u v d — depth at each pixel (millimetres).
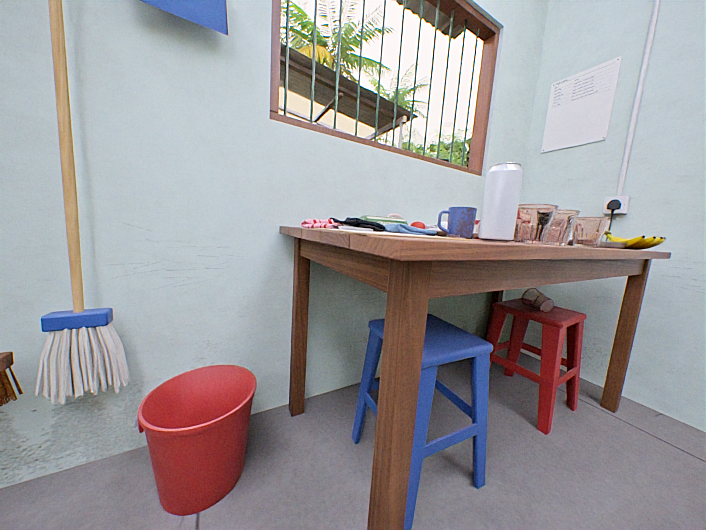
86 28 604
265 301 914
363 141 1039
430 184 1234
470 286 457
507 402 1122
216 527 595
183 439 561
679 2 1072
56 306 648
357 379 1184
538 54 1518
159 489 610
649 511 698
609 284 1269
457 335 734
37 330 637
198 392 780
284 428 896
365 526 617
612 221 1258
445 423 972
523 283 552
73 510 609
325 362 1082
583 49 1354
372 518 451
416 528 620
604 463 842
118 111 652
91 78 620
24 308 620
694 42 1039
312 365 1052
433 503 680
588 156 1338
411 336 385
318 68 2592
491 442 896
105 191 662
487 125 1410
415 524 628
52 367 599
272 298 926
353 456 804
